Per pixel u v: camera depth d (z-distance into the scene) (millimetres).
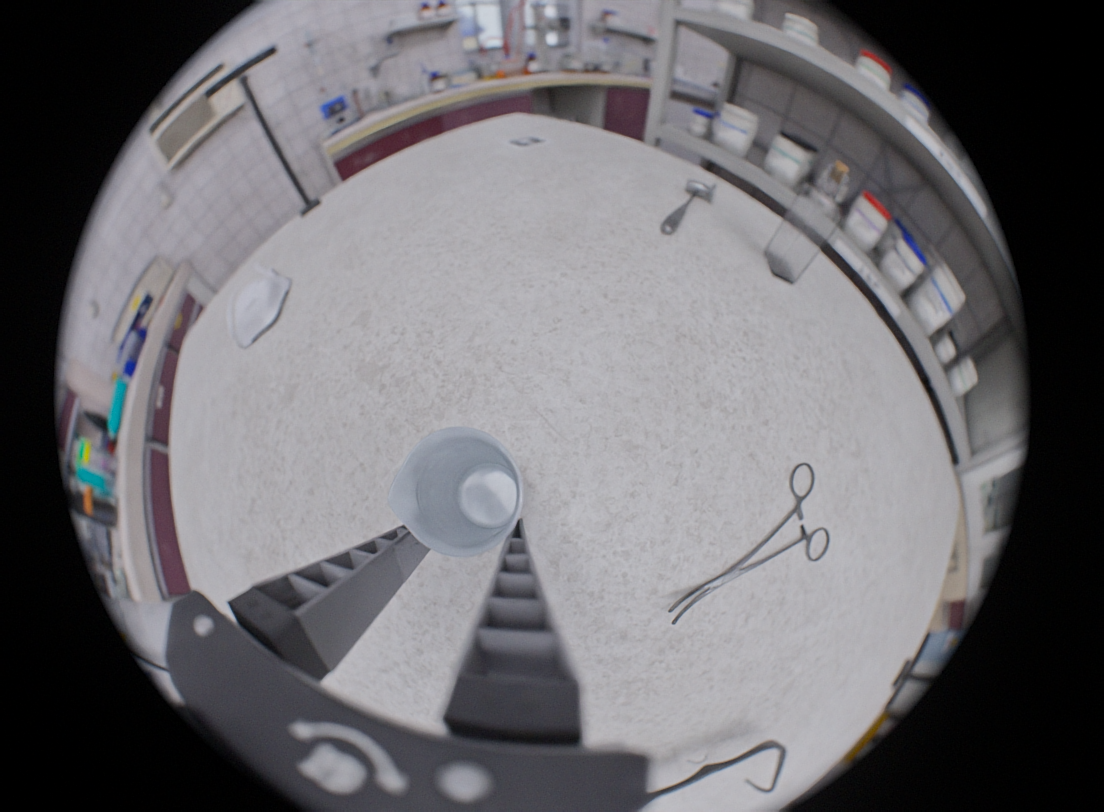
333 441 200
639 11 700
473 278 261
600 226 290
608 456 190
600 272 258
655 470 184
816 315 238
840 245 273
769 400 199
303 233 366
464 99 868
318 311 264
